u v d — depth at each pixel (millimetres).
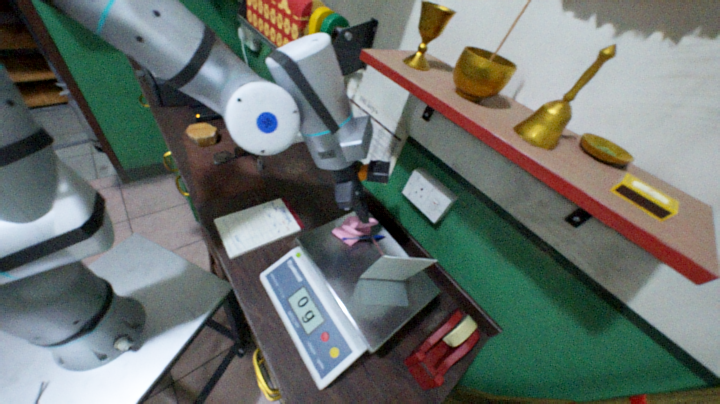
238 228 699
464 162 573
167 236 1533
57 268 402
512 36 433
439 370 535
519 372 636
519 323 593
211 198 757
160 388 1068
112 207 1580
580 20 366
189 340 613
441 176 632
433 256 740
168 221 1602
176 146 876
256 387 1142
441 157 615
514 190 509
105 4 289
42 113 1989
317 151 421
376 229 680
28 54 2056
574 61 384
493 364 693
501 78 349
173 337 599
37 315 379
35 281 373
